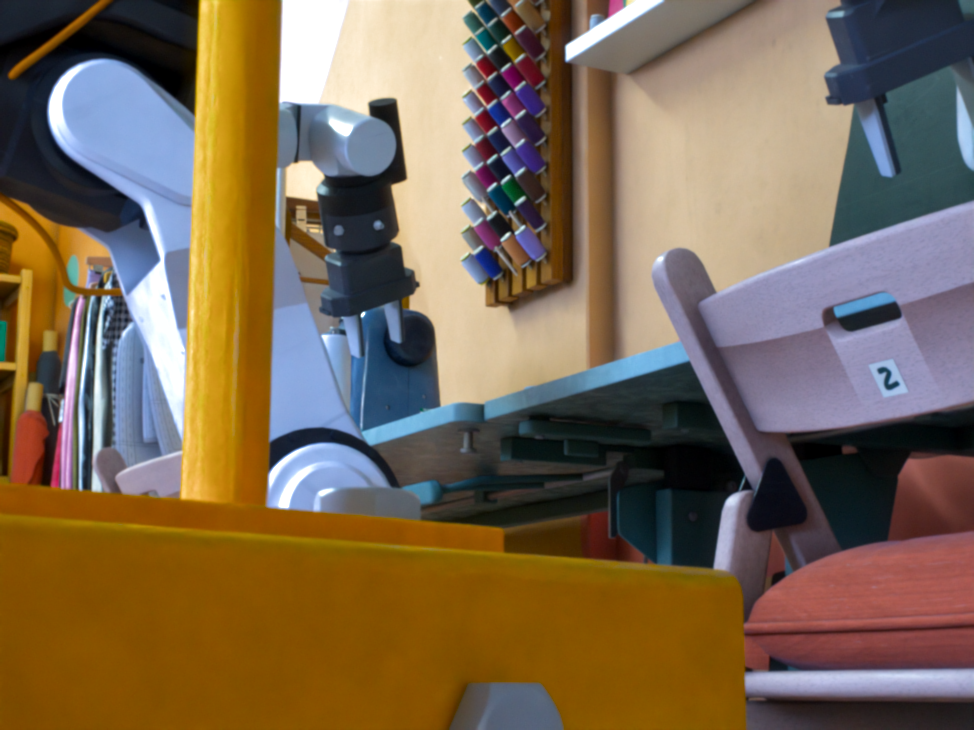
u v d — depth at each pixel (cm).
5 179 131.8
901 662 111.8
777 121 241.4
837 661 116.7
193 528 28.7
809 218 232.8
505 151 282.4
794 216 235.8
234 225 32.7
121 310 350.8
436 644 28.5
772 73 243.5
